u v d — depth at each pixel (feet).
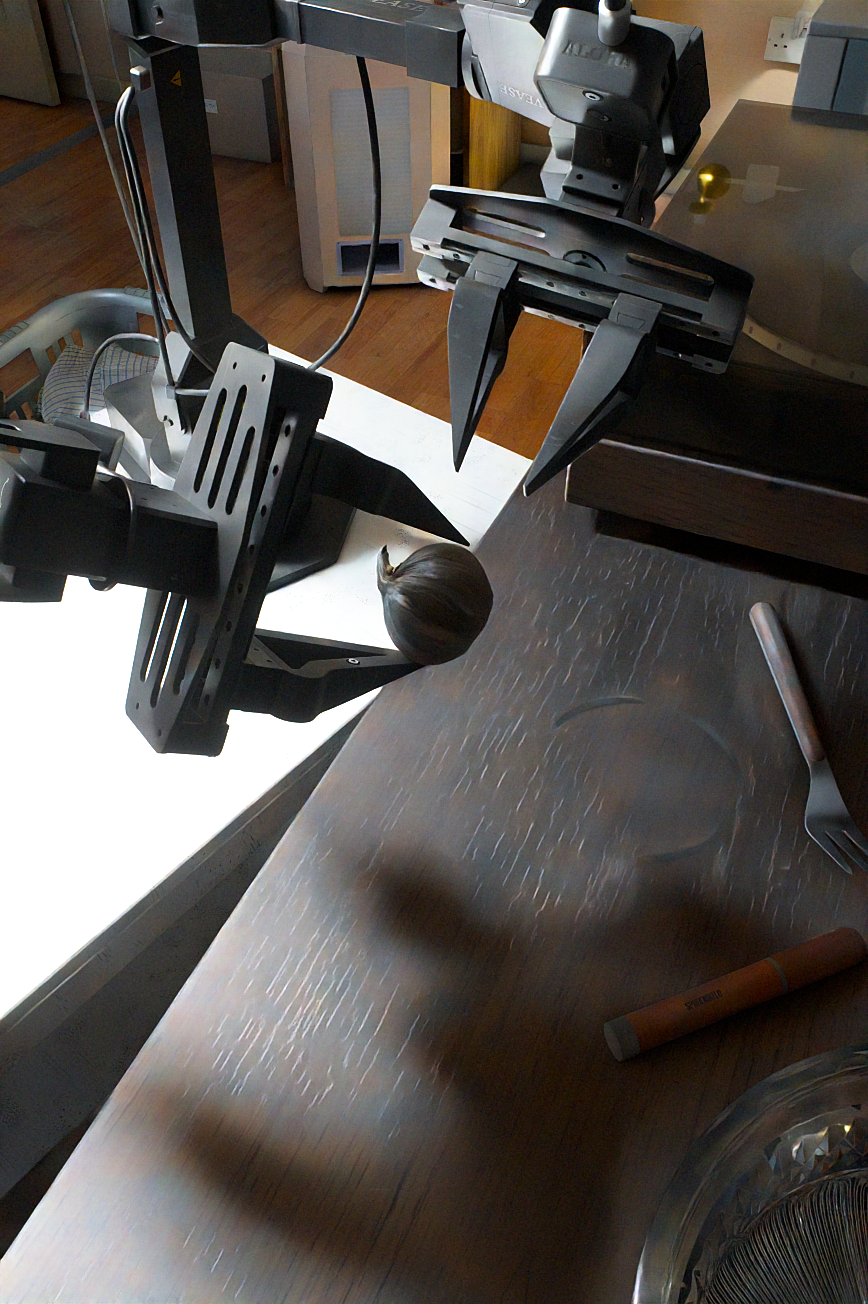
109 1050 3.202
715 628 2.133
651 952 1.632
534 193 9.430
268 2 1.996
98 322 6.627
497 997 1.582
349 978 1.605
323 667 1.421
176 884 2.398
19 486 1.161
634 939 1.648
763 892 1.706
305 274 8.299
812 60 3.069
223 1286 1.316
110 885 2.324
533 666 2.061
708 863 1.745
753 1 8.467
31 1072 3.156
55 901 2.296
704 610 2.170
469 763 1.894
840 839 1.745
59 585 1.249
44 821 2.444
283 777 2.537
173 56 2.323
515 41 1.712
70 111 11.194
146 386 3.418
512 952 1.634
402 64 1.910
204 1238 1.355
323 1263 1.334
